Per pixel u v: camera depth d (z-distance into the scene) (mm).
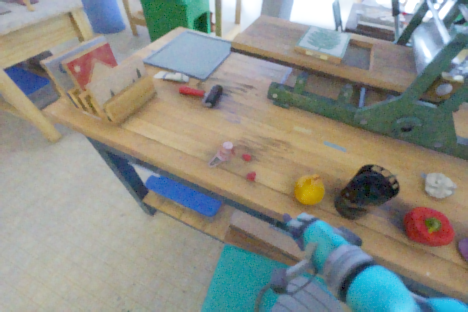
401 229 486
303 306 331
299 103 706
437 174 549
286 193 528
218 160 580
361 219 496
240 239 963
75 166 1590
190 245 1286
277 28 773
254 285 520
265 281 527
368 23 1776
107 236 1292
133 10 3552
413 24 718
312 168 581
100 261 1206
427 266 439
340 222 488
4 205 1376
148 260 1223
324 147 632
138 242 1281
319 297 336
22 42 1333
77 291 1113
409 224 453
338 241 252
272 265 550
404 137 623
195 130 646
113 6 2815
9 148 1658
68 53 585
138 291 1128
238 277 529
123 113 639
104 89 578
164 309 1087
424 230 425
